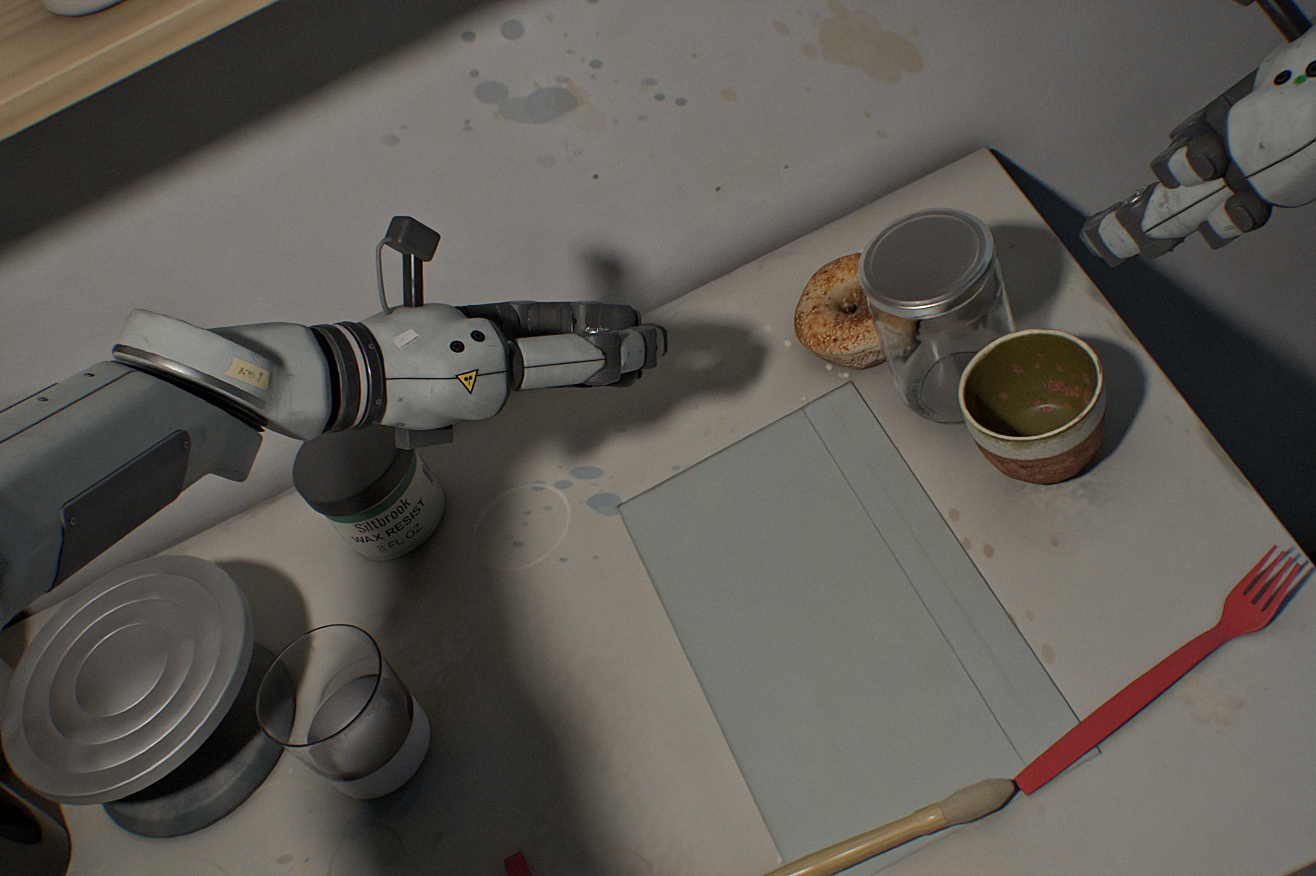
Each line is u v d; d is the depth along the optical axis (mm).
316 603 1184
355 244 1146
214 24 832
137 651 1077
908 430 1097
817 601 1036
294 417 846
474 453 1224
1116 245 822
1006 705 946
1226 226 760
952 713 955
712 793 977
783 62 1149
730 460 1134
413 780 1057
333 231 1133
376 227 1142
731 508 1107
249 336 840
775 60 1146
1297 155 707
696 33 1112
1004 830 900
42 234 1068
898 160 1240
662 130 1158
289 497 1263
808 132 1197
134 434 723
